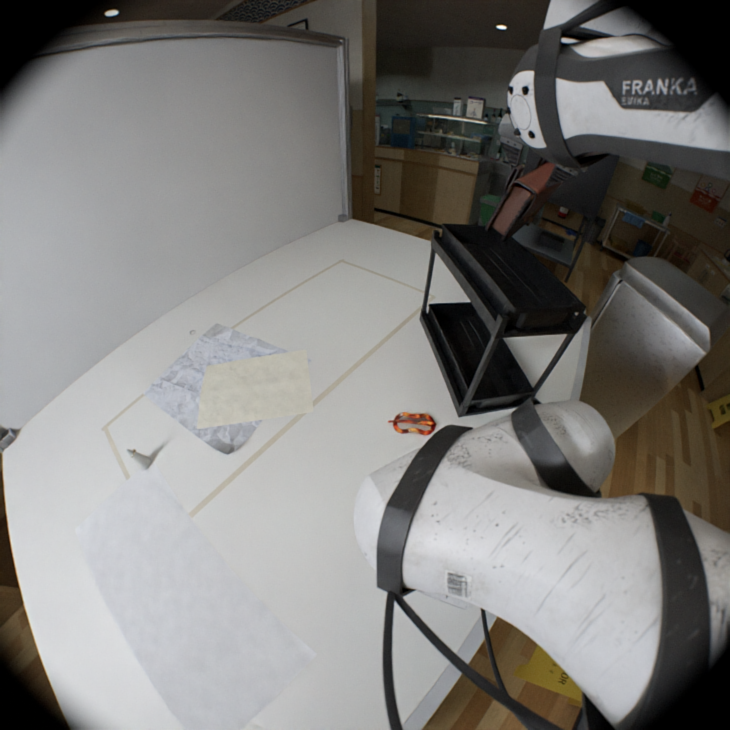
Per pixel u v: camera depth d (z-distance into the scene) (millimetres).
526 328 462
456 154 2817
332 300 949
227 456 589
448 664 329
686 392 1670
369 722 269
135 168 594
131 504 497
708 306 856
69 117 373
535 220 4122
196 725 241
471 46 2772
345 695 300
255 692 294
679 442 1378
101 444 588
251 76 663
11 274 443
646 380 1086
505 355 718
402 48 3335
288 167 1027
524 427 190
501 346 734
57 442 579
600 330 1307
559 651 84
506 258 629
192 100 589
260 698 288
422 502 166
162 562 427
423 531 155
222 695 284
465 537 141
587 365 1457
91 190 527
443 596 401
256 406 675
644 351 1067
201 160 743
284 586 423
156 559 429
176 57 466
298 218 1233
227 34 502
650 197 2709
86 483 514
